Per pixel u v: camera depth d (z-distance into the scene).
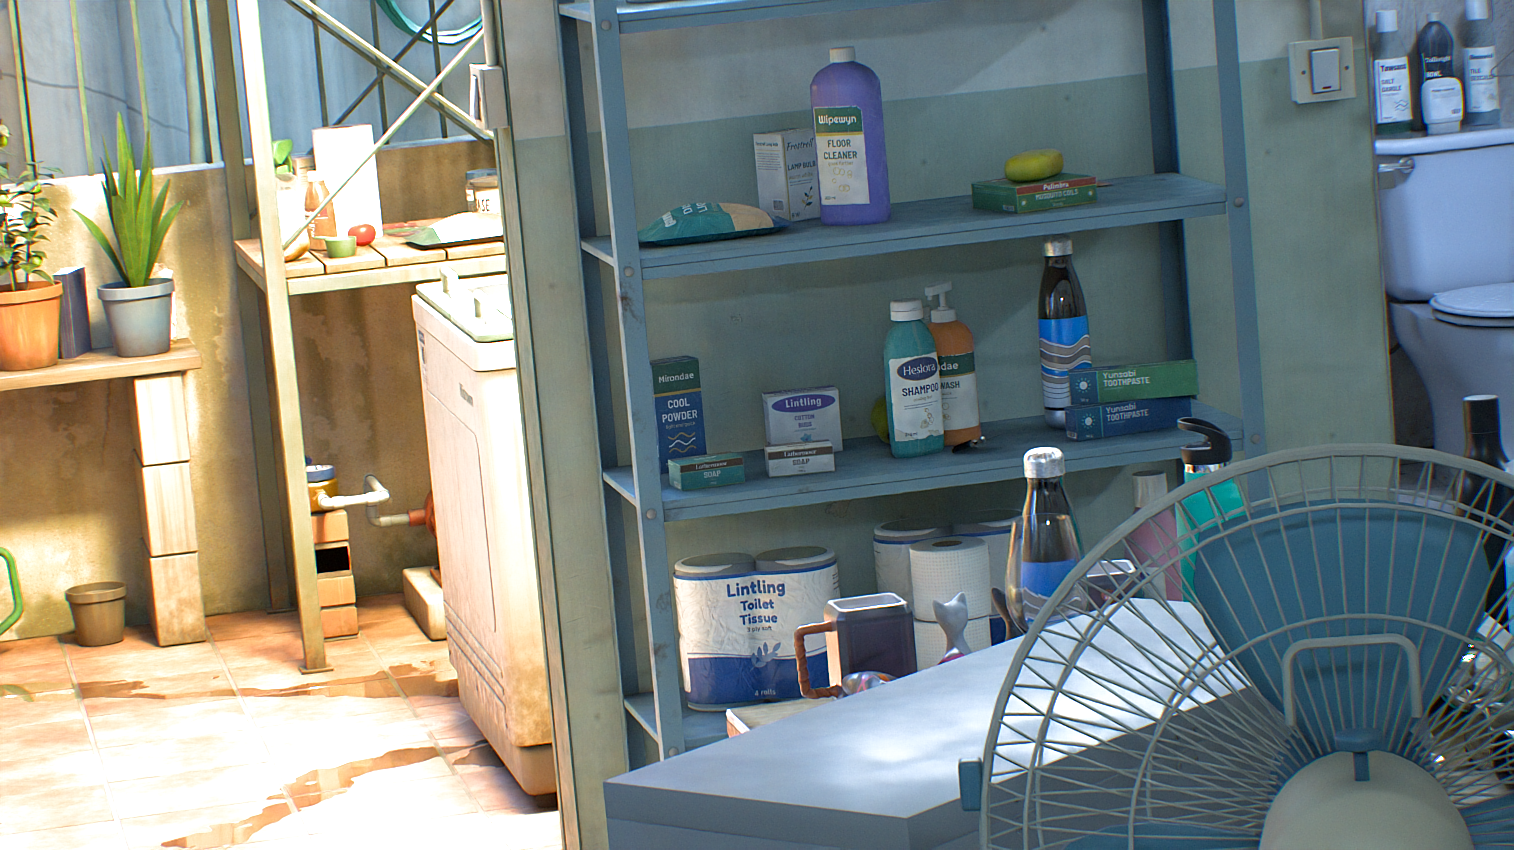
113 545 9.496
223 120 9.353
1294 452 2.531
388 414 9.576
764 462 6.081
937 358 6.061
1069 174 6.018
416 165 9.517
